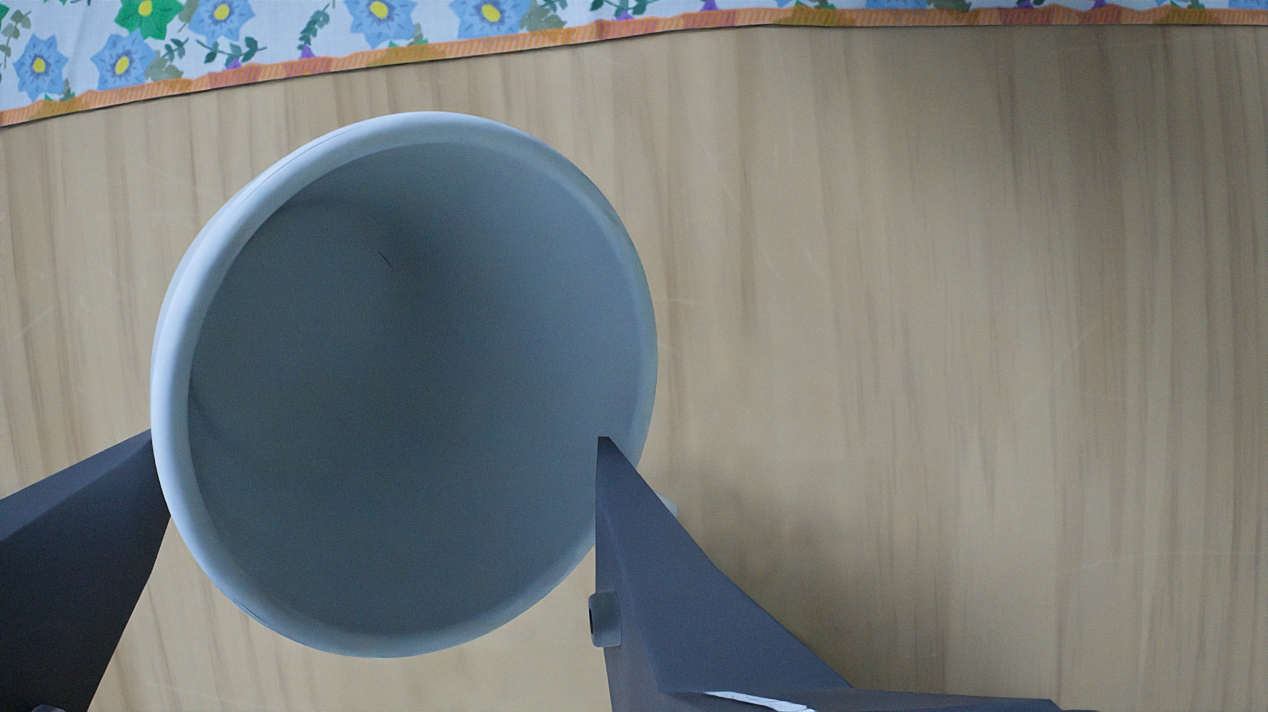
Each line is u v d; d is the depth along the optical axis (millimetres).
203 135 213
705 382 216
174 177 214
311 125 213
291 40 210
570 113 211
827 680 73
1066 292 212
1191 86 207
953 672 220
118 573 108
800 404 215
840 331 214
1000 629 219
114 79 212
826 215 212
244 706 225
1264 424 213
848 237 212
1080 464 215
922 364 214
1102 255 211
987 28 207
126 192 215
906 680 221
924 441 216
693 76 210
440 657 223
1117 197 210
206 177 214
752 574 219
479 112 212
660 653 76
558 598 220
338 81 212
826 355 214
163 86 212
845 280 213
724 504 218
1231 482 215
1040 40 207
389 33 210
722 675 73
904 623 219
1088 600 218
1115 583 217
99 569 104
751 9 208
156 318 217
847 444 216
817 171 211
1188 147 208
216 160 214
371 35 210
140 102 213
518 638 221
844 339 214
